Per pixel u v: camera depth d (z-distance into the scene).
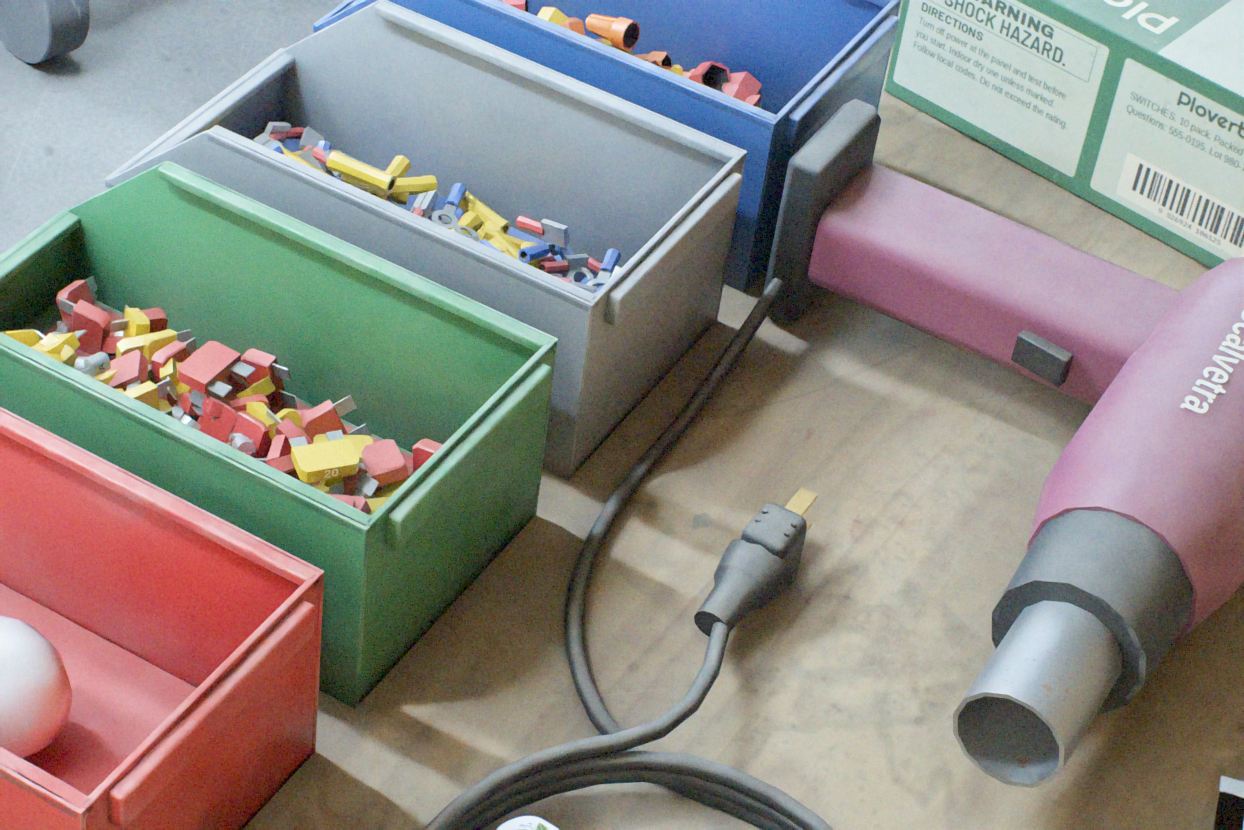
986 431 0.900
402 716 0.774
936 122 1.040
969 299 0.883
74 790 0.644
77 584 0.772
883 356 0.925
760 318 0.907
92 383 0.757
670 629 0.813
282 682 0.717
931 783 0.776
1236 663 0.828
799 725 0.788
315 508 0.730
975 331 0.889
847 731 0.788
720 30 1.015
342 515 0.727
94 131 1.277
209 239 0.850
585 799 0.757
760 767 0.774
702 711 0.788
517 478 0.815
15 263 0.856
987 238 0.896
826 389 0.908
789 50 1.003
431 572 0.783
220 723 0.680
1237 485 0.798
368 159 0.973
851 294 0.910
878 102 0.996
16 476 0.757
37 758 0.743
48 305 0.890
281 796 0.746
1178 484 0.789
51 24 1.275
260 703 0.709
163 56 1.332
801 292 0.920
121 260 0.879
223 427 0.834
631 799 0.759
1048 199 1.008
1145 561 0.773
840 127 0.902
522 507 0.830
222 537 0.716
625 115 0.892
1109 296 0.879
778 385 0.907
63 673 0.727
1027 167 1.021
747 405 0.897
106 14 1.355
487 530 0.810
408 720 0.773
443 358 0.824
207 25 1.357
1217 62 0.954
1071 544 0.777
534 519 0.843
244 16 1.367
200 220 0.847
